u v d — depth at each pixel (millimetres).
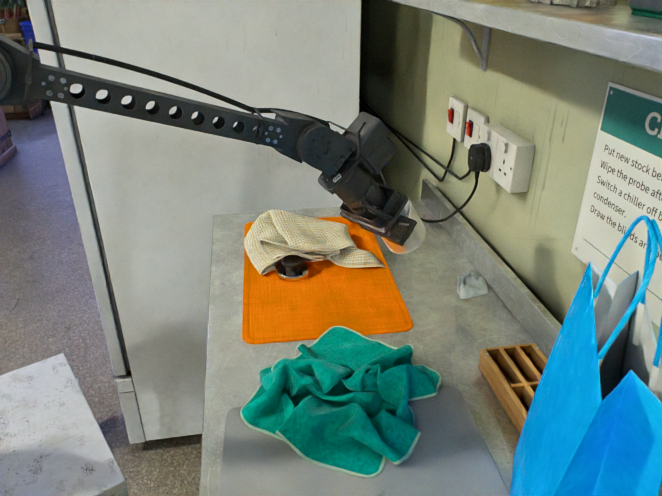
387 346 902
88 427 787
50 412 813
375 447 697
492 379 810
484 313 991
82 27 1225
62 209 3564
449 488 661
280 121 748
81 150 1356
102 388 2085
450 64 1288
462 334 936
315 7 1290
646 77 676
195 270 1544
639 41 408
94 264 1487
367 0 2017
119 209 1427
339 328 943
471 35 1078
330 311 992
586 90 795
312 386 768
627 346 587
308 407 744
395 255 1183
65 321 2468
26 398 839
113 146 1353
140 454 1808
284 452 709
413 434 715
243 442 724
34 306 2574
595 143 780
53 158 4466
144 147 1367
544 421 552
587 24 468
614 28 436
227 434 736
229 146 1403
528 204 983
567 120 846
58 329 2415
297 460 698
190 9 1246
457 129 1247
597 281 556
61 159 4444
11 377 881
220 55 1301
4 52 539
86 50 1247
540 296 967
